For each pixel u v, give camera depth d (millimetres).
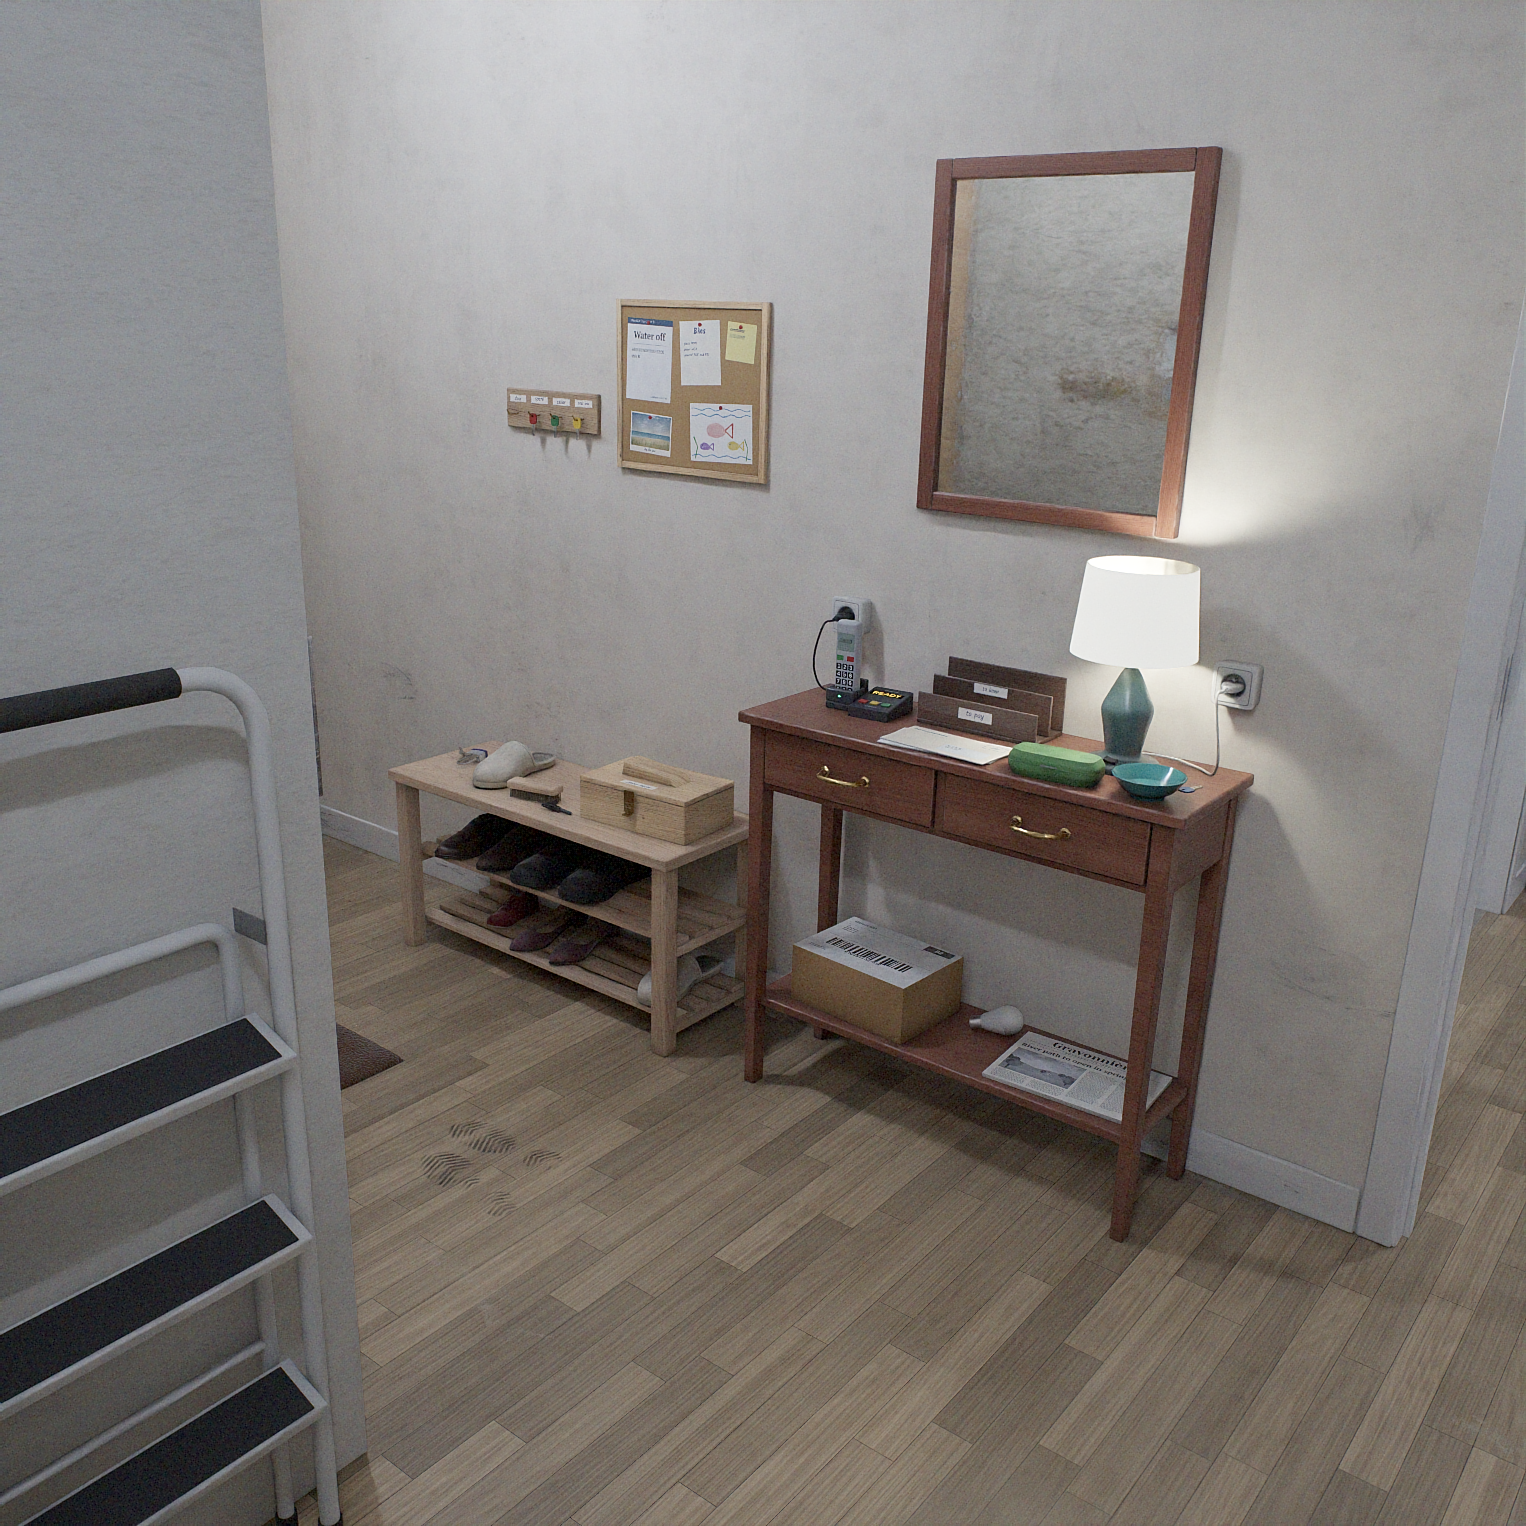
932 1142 2773
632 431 3152
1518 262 2046
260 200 1480
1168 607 2280
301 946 1721
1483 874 3935
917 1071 3032
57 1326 1486
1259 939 2523
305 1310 1731
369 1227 2471
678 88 2881
